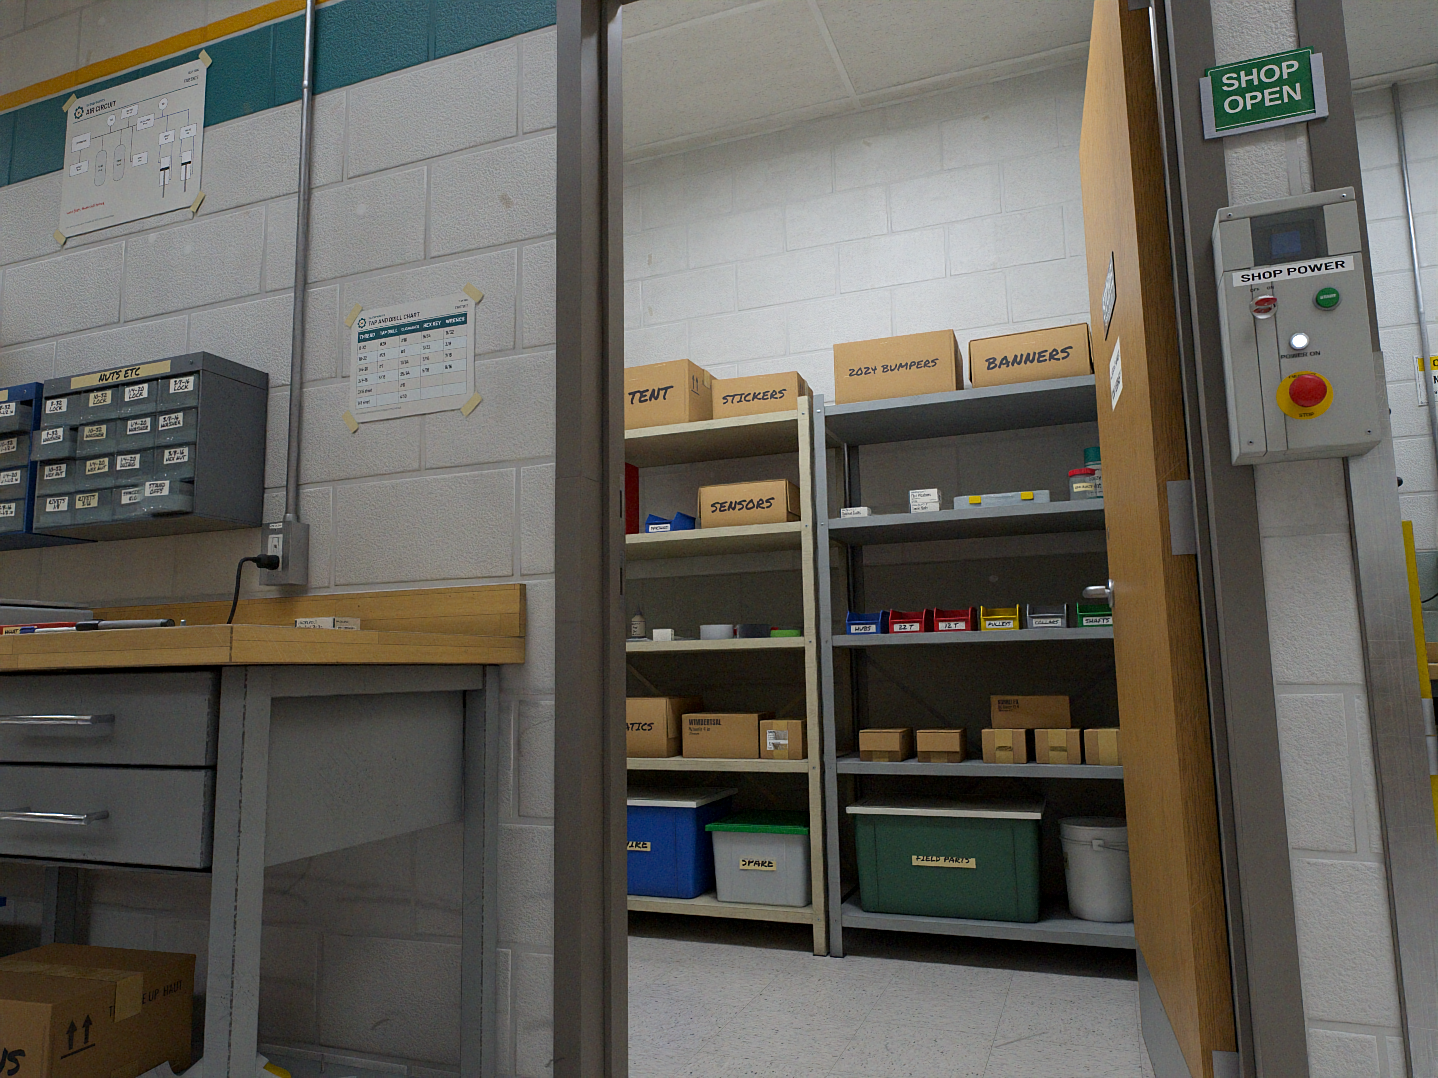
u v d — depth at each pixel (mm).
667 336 3818
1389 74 3460
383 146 1875
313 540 1826
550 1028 1535
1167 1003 1691
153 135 2116
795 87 3480
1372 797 1176
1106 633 2685
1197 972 1360
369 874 1693
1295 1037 1171
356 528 1792
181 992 1613
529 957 1562
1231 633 1246
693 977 2688
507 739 1623
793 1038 2229
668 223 3876
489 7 1820
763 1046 2184
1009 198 3389
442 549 1716
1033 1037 2207
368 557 1774
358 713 1352
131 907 1888
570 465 1633
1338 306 1174
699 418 3372
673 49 3254
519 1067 1546
